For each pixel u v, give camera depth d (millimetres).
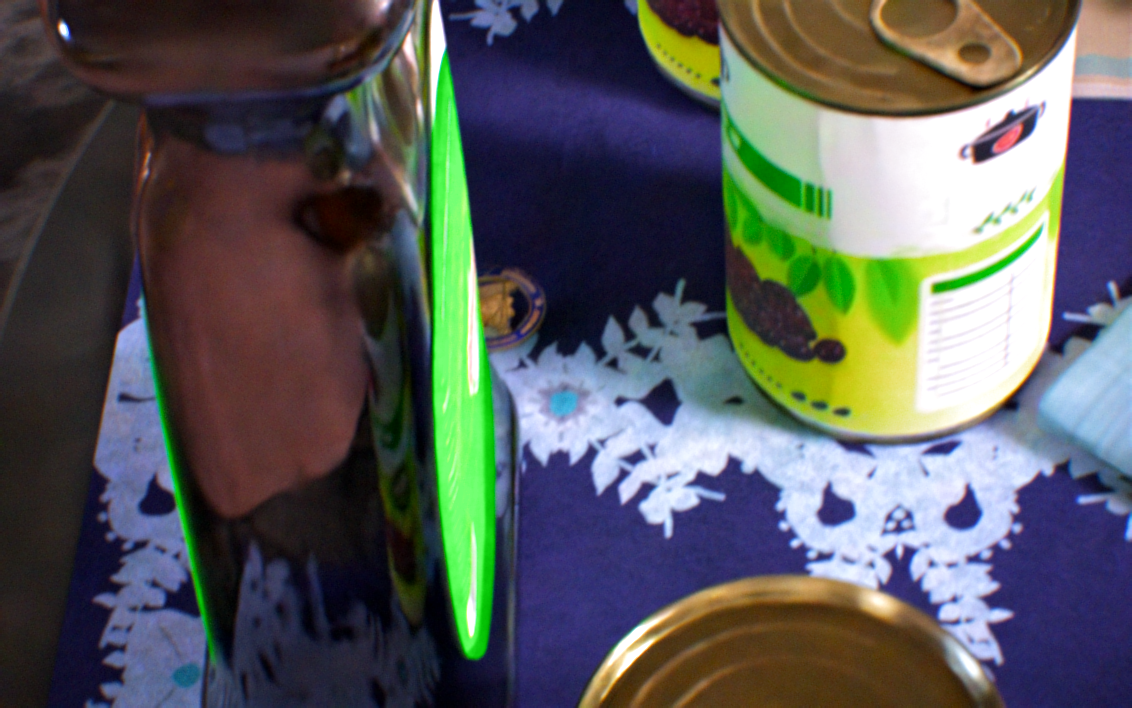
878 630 532
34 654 673
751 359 693
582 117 762
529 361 713
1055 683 647
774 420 697
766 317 675
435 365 549
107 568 682
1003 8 628
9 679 669
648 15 758
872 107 607
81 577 681
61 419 715
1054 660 651
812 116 616
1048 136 635
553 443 697
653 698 526
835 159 622
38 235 753
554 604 668
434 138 554
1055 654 652
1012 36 623
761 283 668
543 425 700
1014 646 654
